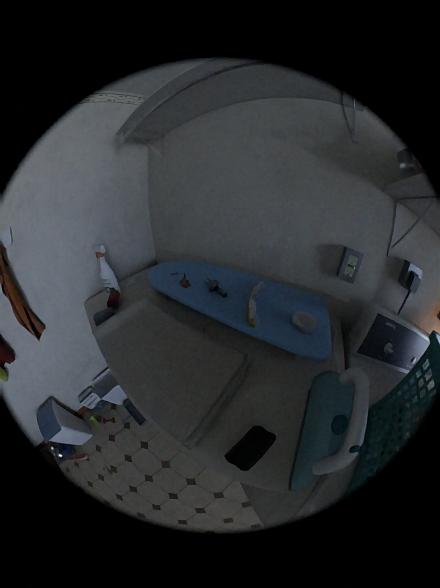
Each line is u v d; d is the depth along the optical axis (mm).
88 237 491
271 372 288
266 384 262
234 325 324
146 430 602
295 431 154
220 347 319
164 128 308
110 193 482
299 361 304
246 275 542
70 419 272
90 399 542
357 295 354
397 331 161
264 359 321
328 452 61
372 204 178
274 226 444
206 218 583
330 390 166
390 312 186
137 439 510
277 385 257
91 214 448
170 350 298
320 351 234
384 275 246
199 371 261
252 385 264
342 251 335
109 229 590
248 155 327
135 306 400
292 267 482
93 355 668
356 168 143
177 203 621
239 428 181
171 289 449
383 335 199
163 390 216
